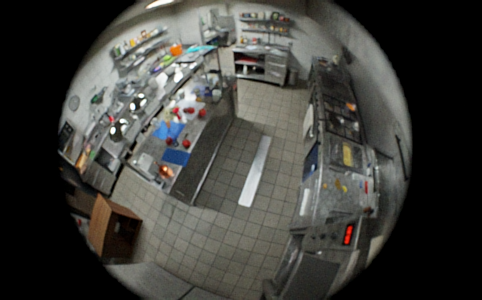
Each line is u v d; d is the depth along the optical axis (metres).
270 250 1.552
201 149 1.712
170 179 1.224
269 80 3.101
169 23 2.453
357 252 0.331
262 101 2.966
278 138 2.461
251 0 1.830
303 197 1.410
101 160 2.100
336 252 0.462
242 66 3.454
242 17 2.220
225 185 2.097
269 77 3.030
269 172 2.157
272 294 0.798
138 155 1.382
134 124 0.872
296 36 2.330
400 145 0.398
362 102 1.430
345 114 1.603
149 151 1.399
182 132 1.495
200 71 3.881
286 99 2.981
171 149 1.388
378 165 0.640
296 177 2.077
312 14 0.991
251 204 1.928
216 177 2.169
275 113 2.767
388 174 0.585
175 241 1.657
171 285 0.946
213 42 3.886
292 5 1.639
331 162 1.202
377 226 0.358
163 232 1.722
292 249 1.387
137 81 2.308
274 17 2.019
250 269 1.418
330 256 0.491
